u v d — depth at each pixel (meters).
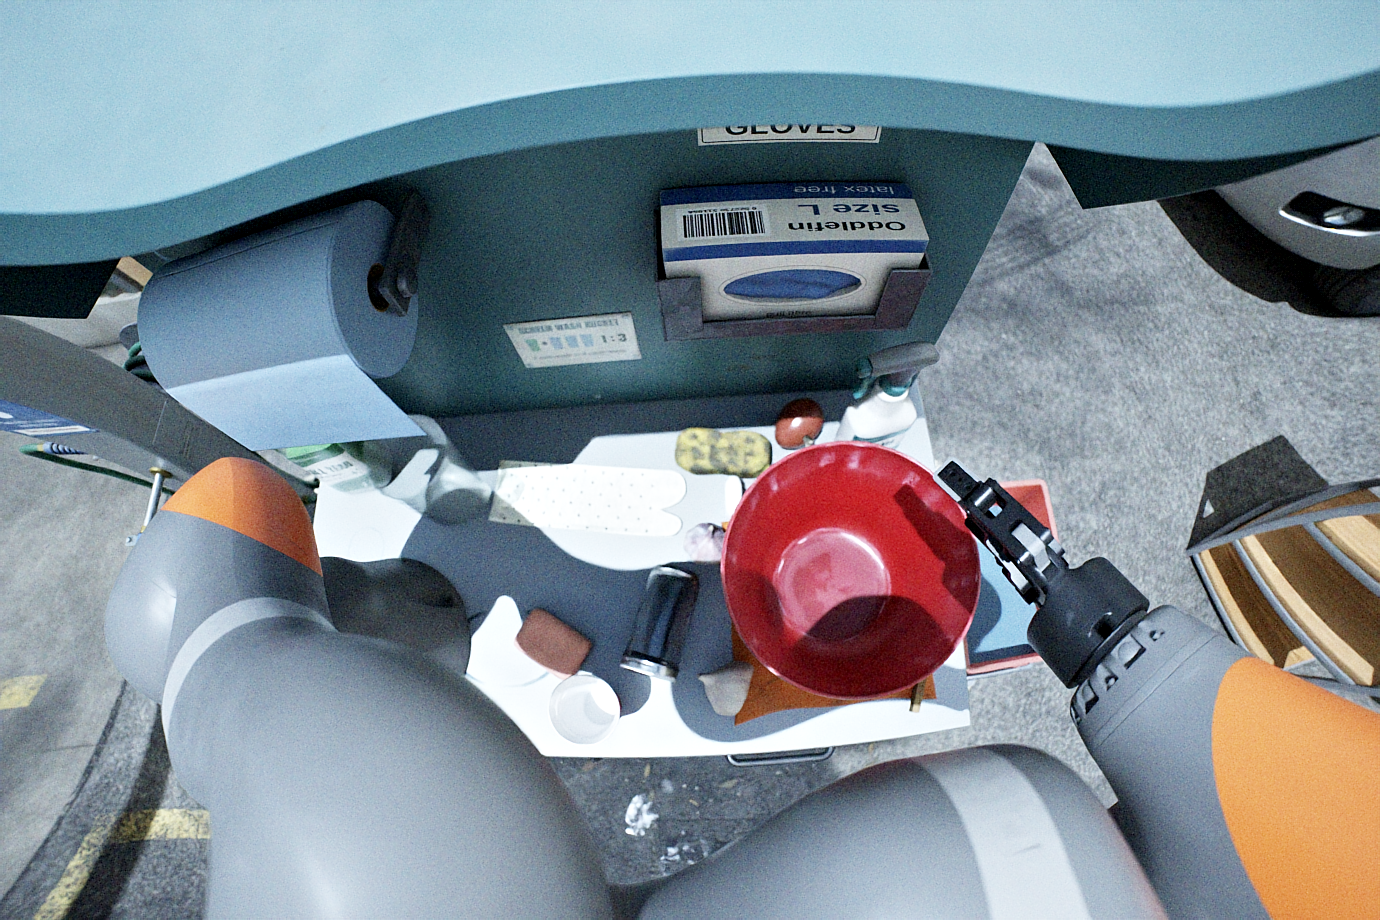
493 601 0.773
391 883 0.112
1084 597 0.292
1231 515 1.608
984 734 1.459
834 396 0.854
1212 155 0.182
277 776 0.123
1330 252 1.651
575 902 0.145
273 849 0.112
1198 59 0.166
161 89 0.193
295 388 0.436
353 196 0.456
